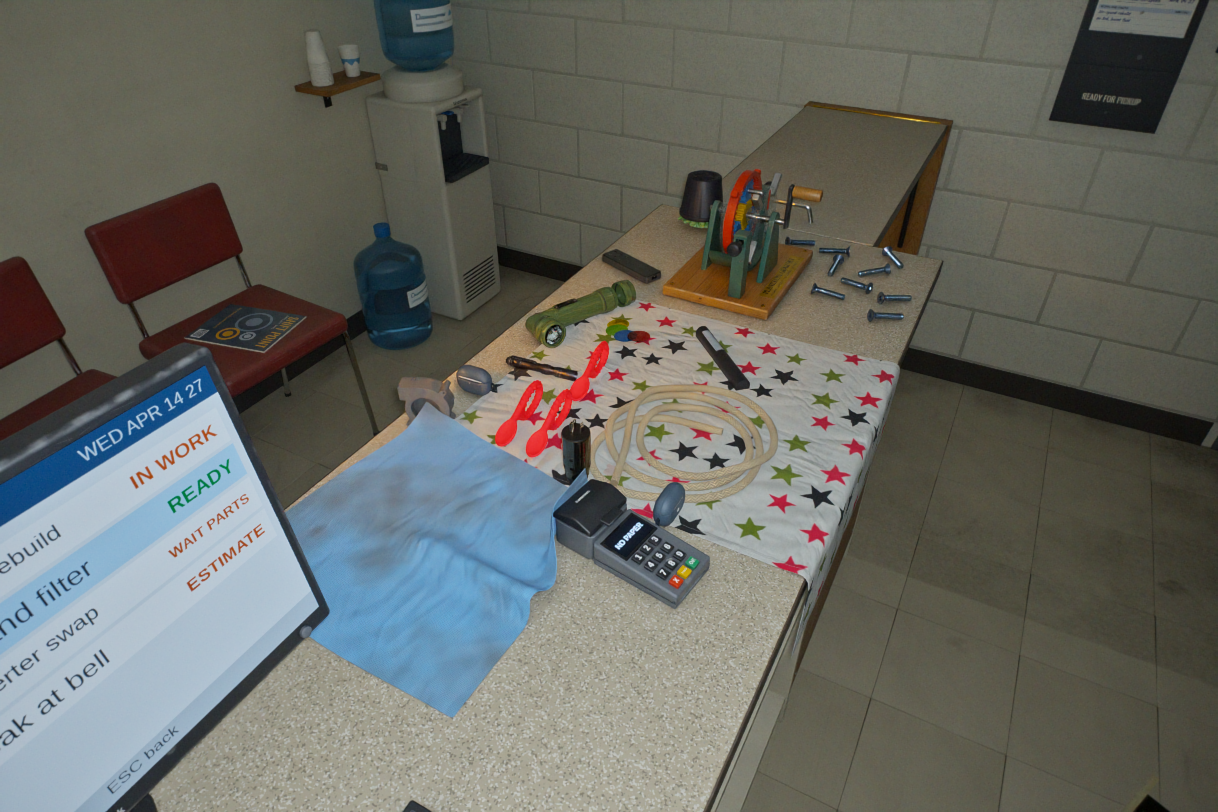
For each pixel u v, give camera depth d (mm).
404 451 1167
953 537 2300
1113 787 1702
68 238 2114
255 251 2663
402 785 761
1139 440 2658
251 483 667
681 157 2989
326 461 2589
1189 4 2023
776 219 1504
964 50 2353
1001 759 1754
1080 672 1933
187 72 2273
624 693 841
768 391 1287
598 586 959
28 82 1926
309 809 743
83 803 586
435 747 792
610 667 867
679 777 766
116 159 2166
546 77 3084
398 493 1093
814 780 1717
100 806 598
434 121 2790
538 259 3604
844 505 1087
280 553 708
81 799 584
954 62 2383
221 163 2454
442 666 867
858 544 2280
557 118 3160
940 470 2539
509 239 3631
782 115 2719
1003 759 1754
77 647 561
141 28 2125
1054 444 2643
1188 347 2492
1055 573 2188
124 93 2134
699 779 765
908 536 2304
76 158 2074
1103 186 2368
